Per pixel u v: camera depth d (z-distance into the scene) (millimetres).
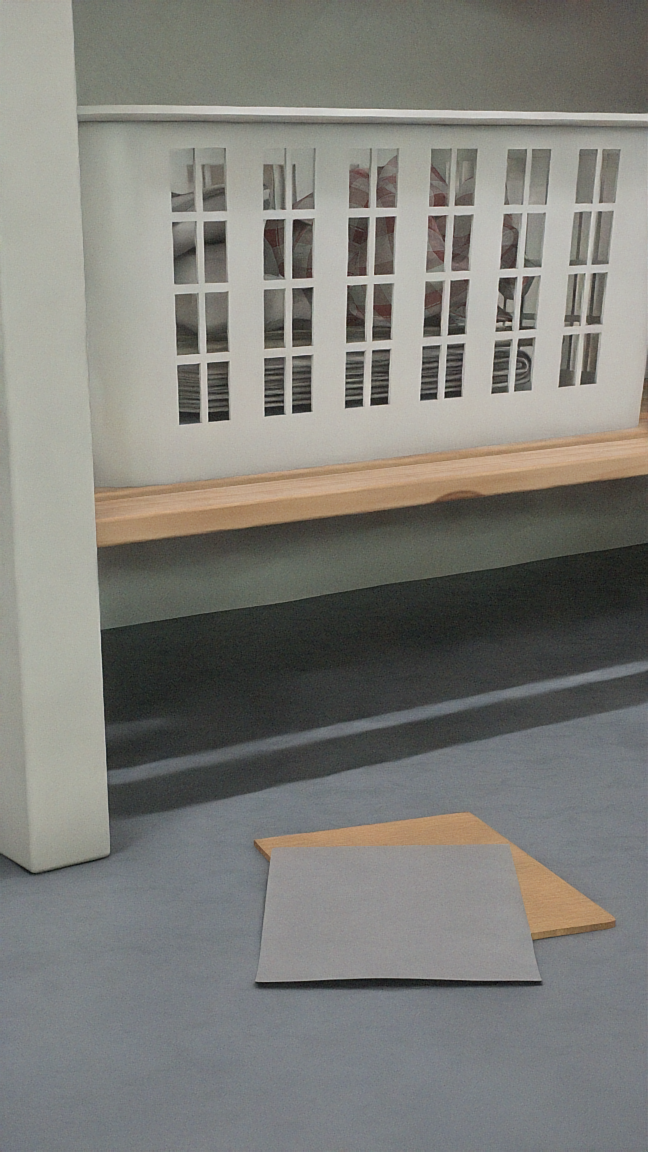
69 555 1133
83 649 1148
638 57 2120
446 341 1413
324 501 1244
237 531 1906
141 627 1838
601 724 1459
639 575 2041
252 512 1212
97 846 1174
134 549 1842
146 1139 820
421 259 1381
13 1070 889
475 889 1099
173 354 1270
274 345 1401
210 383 1336
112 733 1464
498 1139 813
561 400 1499
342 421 1370
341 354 1356
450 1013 942
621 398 1539
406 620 1843
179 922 1070
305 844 1185
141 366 1260
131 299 1245
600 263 1617
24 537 1114
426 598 1945
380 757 1384
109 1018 945
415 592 1977
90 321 1252
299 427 1348
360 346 1365
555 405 1496
